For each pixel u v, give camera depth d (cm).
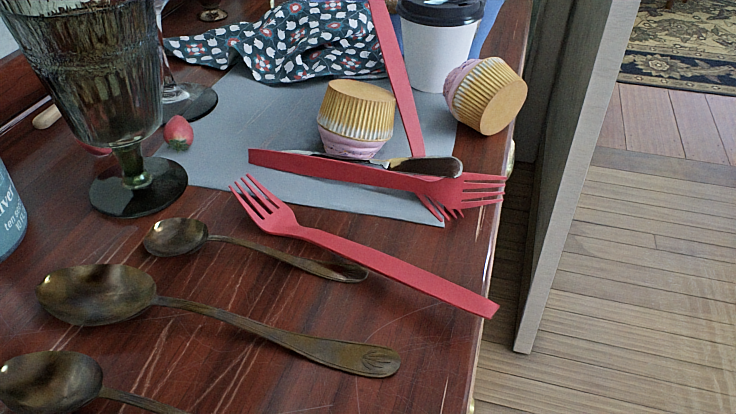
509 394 133.9
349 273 36.6
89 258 37.8
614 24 88.8
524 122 197.7
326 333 33.2
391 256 35.6
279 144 48.3
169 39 61.0
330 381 30.7
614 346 145.1
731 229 179.7
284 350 32.2
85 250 38.3
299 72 57.2
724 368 140.0
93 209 41.6
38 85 53.4
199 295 35.4
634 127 226.3
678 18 312.7
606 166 205.5
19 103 51.7
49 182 44.1
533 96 191.0
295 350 31.7
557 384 136.1
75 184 43.9
